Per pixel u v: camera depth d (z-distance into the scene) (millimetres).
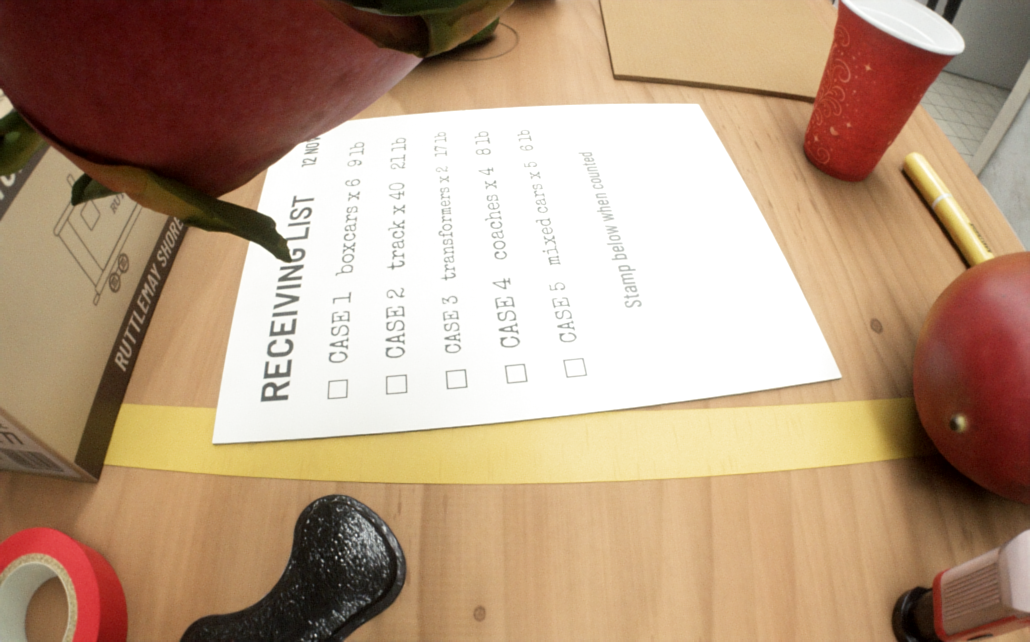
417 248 283
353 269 274
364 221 294
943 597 154
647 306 265
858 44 263
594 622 185
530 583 193
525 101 366
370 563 190
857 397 240
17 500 195
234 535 197
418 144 333
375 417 228
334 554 190
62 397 185
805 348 253
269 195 306
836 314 268
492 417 230
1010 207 1390
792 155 345
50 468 193
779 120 369
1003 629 131
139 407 226
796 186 326
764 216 308
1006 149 1380
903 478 216
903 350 256
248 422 224
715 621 184
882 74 263
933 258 296
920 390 202
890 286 281
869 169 322
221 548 194
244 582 187
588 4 466
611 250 286
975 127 1894
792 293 273
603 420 232
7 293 156
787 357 250
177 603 179
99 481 205
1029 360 155
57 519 192
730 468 220
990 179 1467
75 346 195
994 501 207
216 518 201
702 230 297
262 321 255
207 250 283
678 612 187
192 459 214
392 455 220
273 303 261
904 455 222
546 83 381
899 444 225
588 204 305
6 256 155
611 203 306
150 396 230
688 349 252
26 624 164
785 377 244
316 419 227
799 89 388
